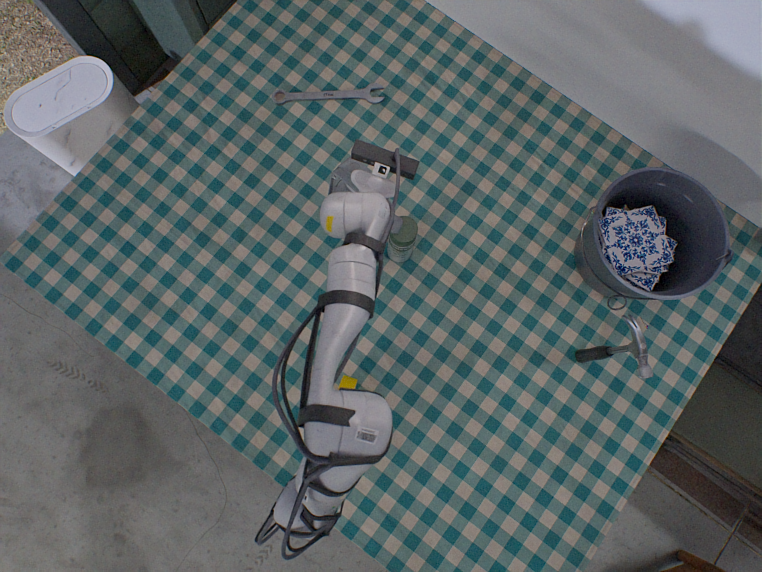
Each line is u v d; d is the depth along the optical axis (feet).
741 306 4.700
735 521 6.776
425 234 4.725
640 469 4.420
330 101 4.925
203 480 6.658
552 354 4.569
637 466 4.423
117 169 4.740
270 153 4.814
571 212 4.806
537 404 4.488
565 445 4.435
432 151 4.869
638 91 4.410
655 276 4.378
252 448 4.350
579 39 4.348
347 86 4.958
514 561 4.259
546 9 4.307
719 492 6.834
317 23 5.065
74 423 6.730
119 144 4.783
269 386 4.443
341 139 4.861
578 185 4.855
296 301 4.579
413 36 5.074
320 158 4.821
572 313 4.639
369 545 4.245
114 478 6.626
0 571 6.397
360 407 2.230
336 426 2.166
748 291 4.727
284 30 5.041
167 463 6.678
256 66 4.964
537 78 5.037
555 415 4.477
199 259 4.618
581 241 4.173
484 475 4.371
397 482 4.339
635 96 4.475
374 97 4.947
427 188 4.803
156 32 6.706
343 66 4.993
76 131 6.280
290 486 3.322
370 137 4.874
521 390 4.505
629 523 6.731
